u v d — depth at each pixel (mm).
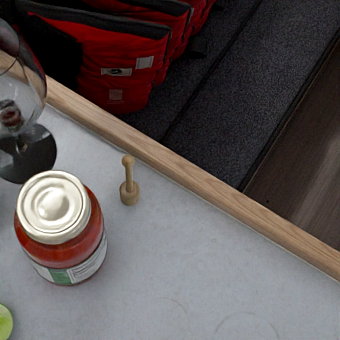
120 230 762
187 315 736
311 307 743
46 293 737
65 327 727
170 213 770
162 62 985
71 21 803
